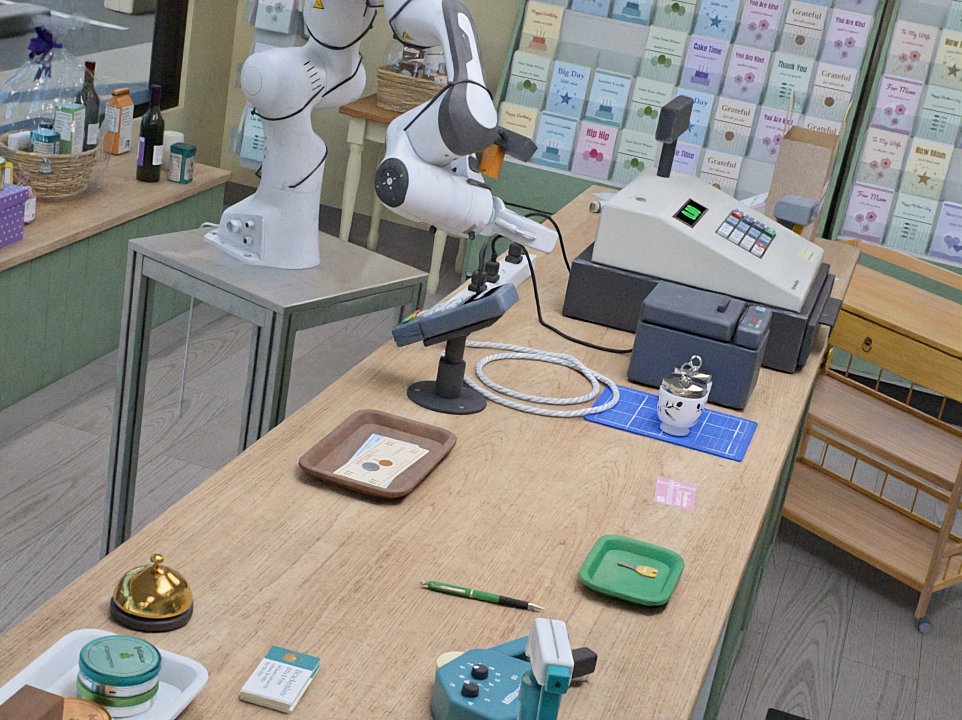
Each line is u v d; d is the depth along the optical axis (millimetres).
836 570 4131
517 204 5580
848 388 4331
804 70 5285
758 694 3471
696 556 1953
